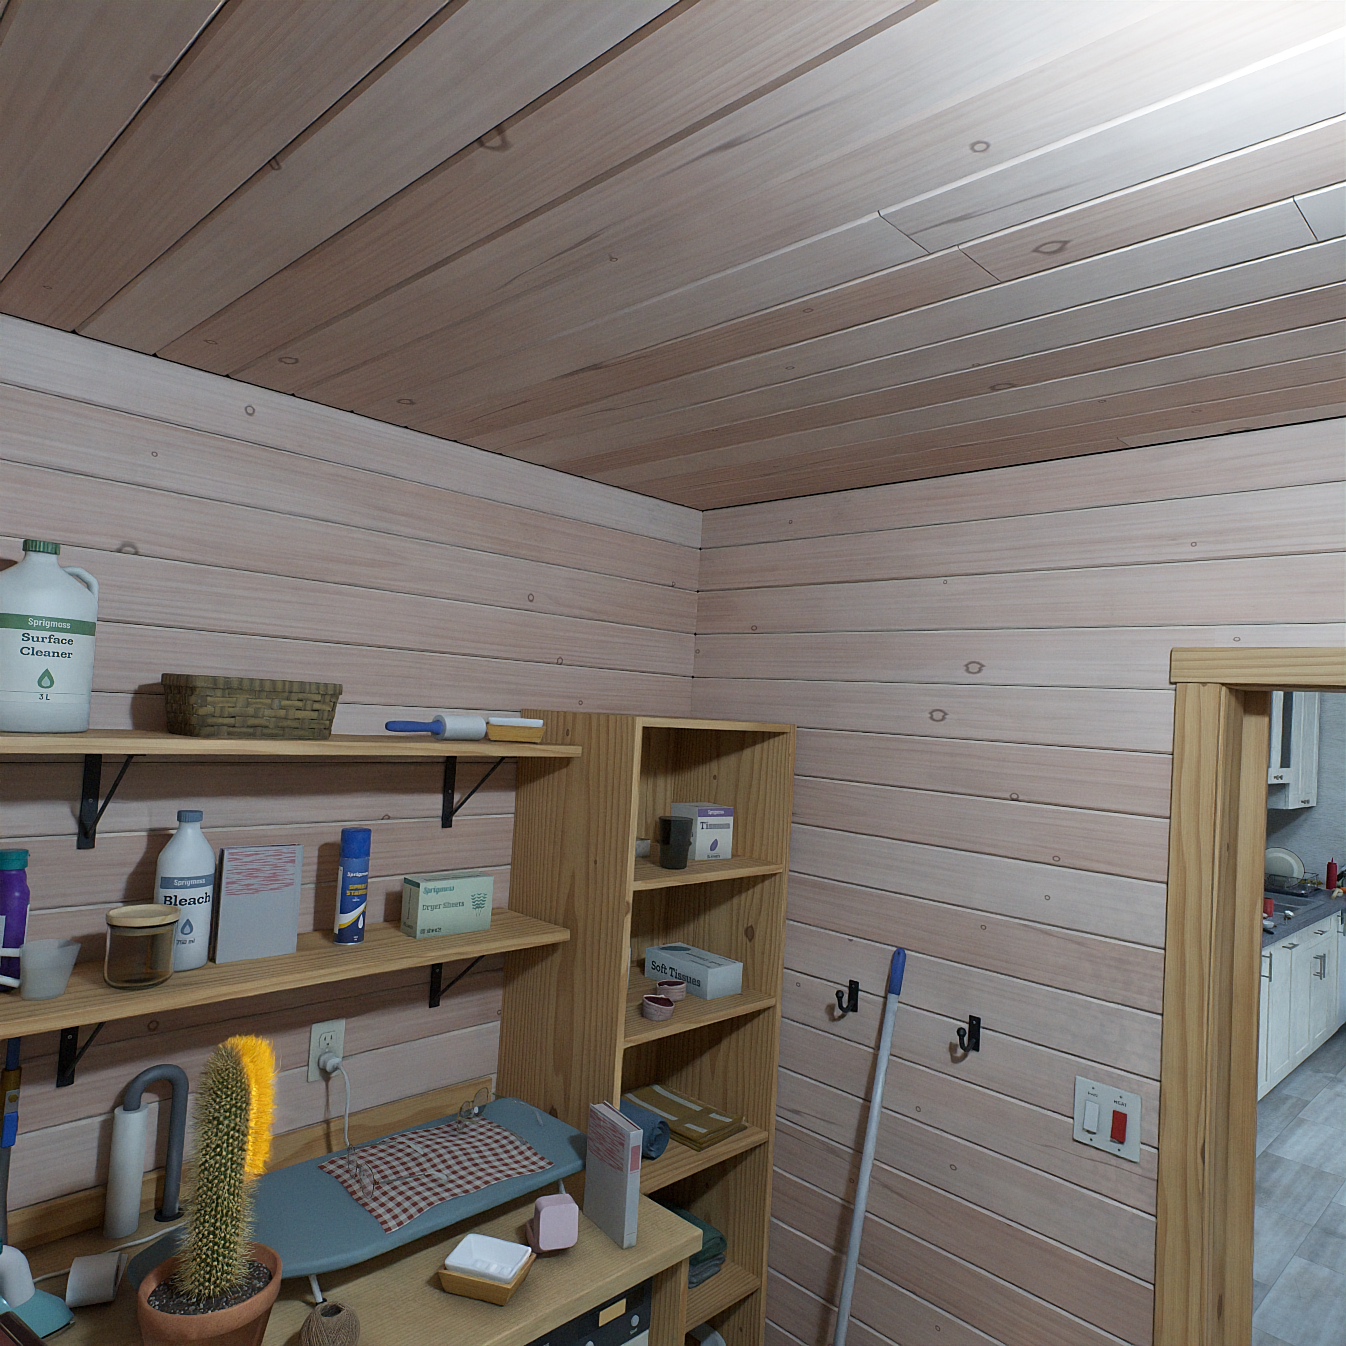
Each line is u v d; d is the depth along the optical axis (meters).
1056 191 0.994
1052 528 1.956
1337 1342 3.027
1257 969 1.784
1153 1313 1.741
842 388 1.612
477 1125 1.880
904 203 1.035
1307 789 6.405
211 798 1.748
